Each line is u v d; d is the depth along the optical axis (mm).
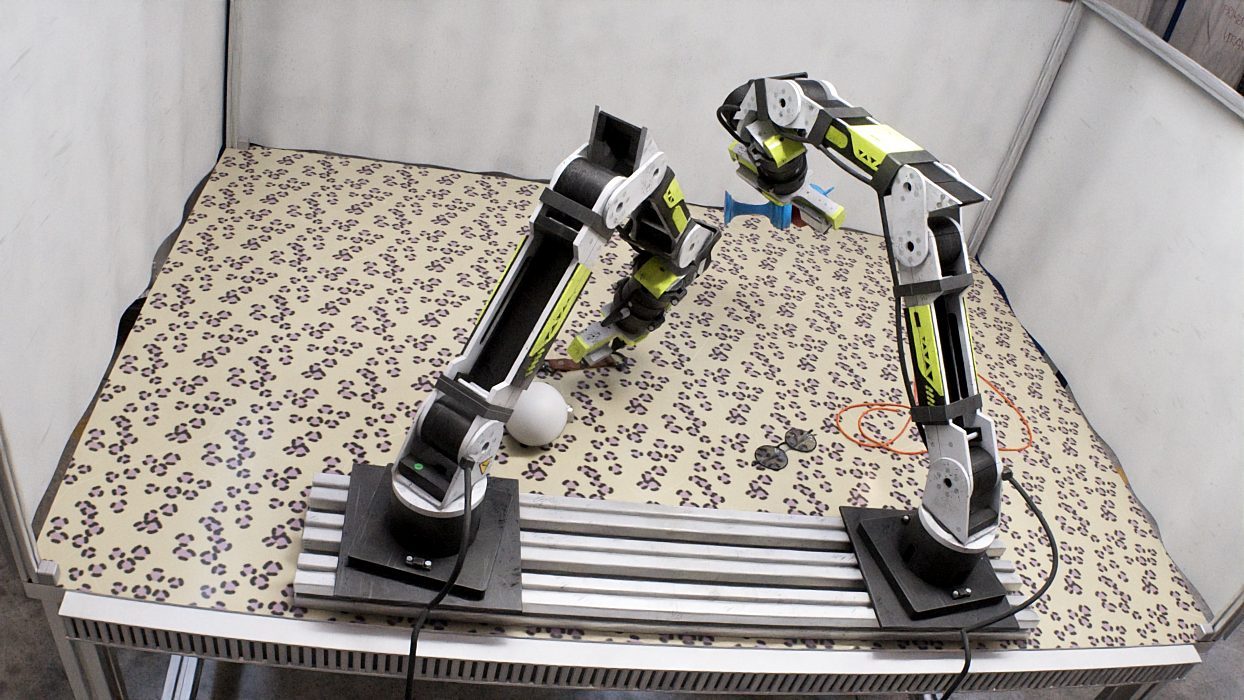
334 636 923
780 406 1385
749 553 1083
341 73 1610
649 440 1264
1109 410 1493
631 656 987
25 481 901
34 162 835
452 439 903
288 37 1549
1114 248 1524
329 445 1126
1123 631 1157
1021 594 1177
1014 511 1309
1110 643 1135
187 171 1451
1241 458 1189
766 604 1036
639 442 1256
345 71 1607
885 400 1456
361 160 1696
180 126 1339
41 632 1709
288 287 1352
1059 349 1658
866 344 1572
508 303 948
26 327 867
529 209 1681
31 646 1678
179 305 1265
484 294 1445
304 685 1791
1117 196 1520
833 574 1083
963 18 1647
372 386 1227
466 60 1621
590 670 972
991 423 1039
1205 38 6769
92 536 934
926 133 1784
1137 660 1123
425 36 1581
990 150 1826
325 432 1142
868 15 1634
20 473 884
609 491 1172
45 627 1721
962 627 1049
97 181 1015
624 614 986
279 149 1668
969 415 1061
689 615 998
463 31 1588
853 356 1534
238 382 1174
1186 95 1360
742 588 1038
